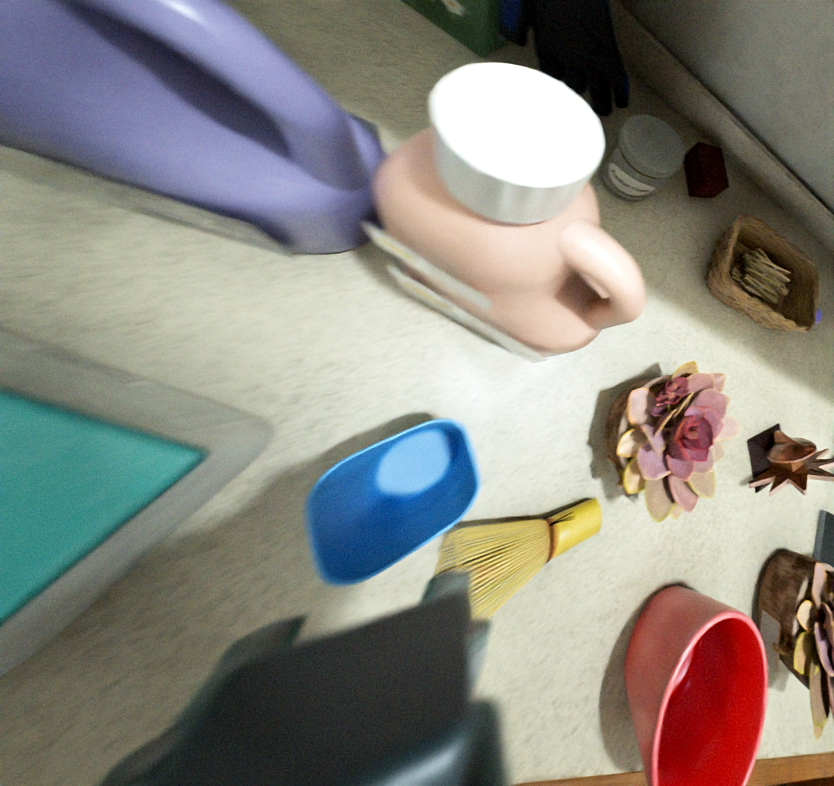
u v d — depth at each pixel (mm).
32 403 120
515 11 320
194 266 213
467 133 111
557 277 189
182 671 171
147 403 160
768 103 557
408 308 271
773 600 350
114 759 155
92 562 131
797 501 456
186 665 172
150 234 207
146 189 165
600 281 185
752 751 246
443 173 130
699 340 441
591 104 457
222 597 184
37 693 150
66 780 148
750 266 507
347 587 210
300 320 233
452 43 364
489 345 296
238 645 87
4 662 133
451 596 65
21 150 147
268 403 214
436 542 239
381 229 270
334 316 244
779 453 402
